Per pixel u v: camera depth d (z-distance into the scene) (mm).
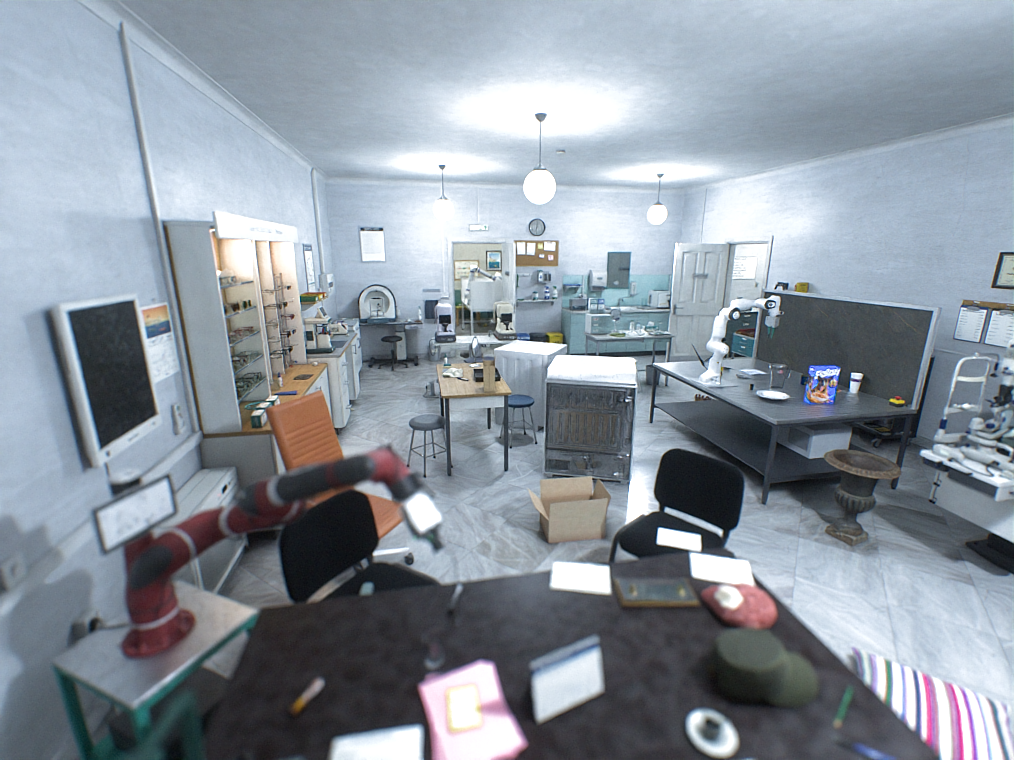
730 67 2985
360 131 4634
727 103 3709
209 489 2682
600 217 8671
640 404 6114
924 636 2438
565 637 1476
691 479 2638
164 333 2615
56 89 1913
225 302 3382
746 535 3299
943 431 2790
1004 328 4085
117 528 1455
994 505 2679
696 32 2510
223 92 3470
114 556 2129
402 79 3219
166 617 1594
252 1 2217
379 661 1387
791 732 1187
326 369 4828
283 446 2601
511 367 5143
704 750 1143
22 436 1673
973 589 2780
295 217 5634
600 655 1411
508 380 5197
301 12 2317
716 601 1568
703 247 7594
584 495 3470
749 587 1622
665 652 1422
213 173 3378
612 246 8854
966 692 1968
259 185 4374
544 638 1472
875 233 5220
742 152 5534
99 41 2194
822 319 4598
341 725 1199
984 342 4238
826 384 3853
